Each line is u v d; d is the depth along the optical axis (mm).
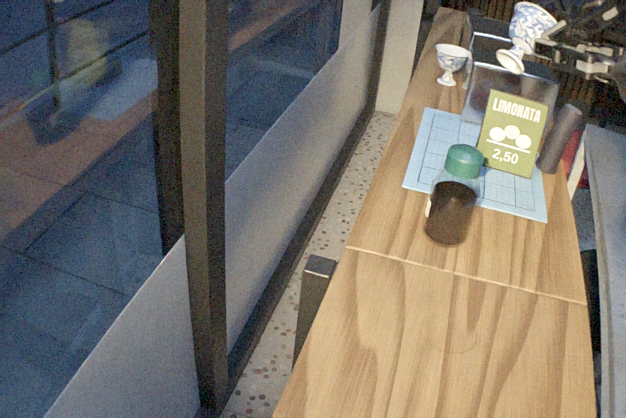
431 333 553
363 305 581
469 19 1189
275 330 1128
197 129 598
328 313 567
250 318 1103
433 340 545
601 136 1151
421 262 647
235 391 989
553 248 689
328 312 568
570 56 516
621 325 644
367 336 544
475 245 682
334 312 569
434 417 464
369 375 503
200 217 667
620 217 868
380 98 2035
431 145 889
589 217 2630
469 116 968
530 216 743
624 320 652
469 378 504
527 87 910
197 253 703
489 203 761
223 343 862
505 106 811
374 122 1971
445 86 1127
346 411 466
